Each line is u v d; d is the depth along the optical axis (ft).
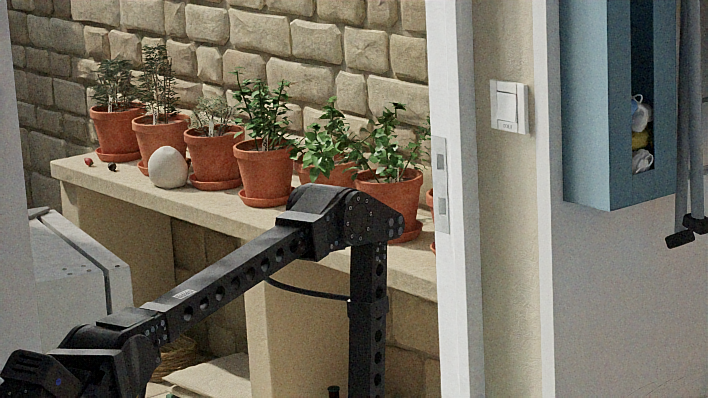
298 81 14.994
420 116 13.761
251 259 6.213
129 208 16.777
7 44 7.174
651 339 9.964
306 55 14.817
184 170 15.186
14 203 7.315
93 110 16.440
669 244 9.678
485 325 9.898
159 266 17.100
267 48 15.257
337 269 13.167
